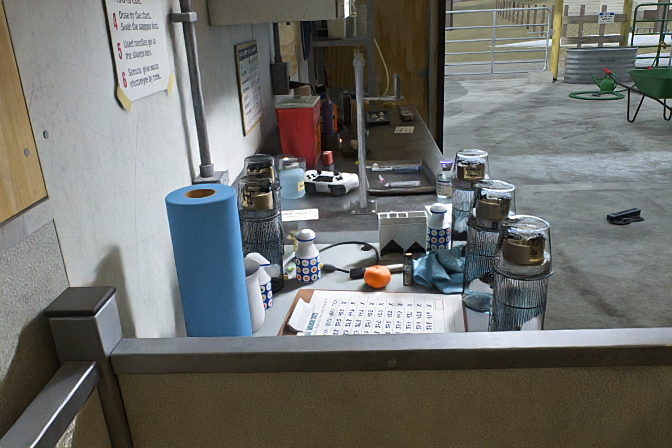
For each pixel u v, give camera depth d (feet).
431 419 1.953
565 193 14.121
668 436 1.941
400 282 3.640
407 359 1.844
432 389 1.907
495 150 18.549
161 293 2.970
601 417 1.922
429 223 4.050
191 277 2.528
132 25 2.645
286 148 6.103
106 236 2.356
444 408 1.934
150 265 2.830
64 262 2.020
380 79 13.514
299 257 3.640
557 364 1.828
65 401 1.666
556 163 16.748
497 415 1.936
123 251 2.518
